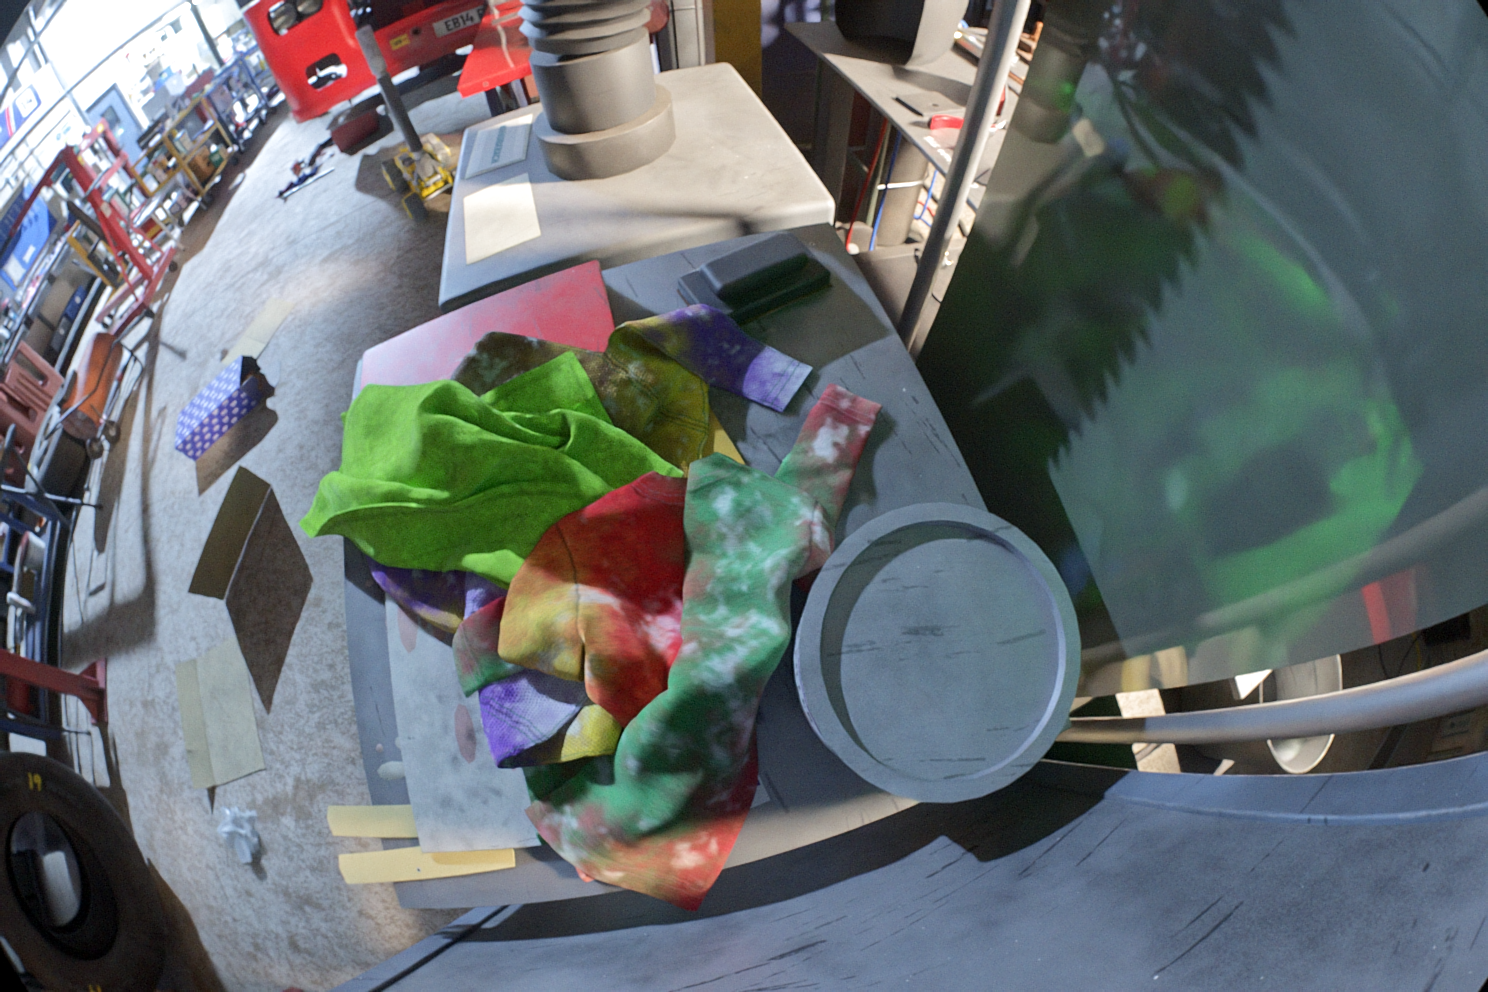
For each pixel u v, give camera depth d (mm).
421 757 288
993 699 235
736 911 266
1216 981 60
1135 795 201
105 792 773
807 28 712
